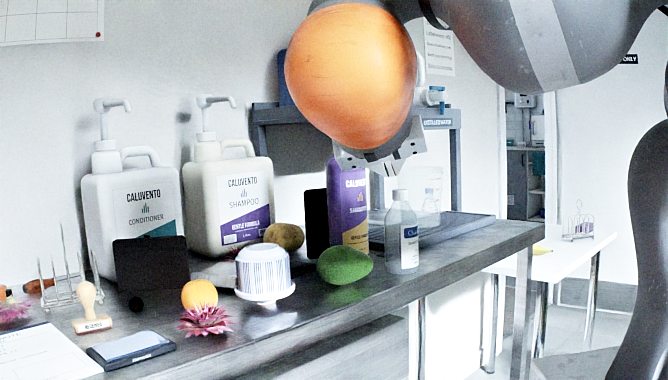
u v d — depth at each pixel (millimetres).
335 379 812
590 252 1633
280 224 1142
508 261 1585
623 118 2680
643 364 653
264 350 697
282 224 1144
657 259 639
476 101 2204
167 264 916
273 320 754
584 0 336
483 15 376
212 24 1268
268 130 1429
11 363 562
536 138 5444
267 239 1131
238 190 1152
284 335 721
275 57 1422
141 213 988
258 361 691
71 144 1041
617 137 2725
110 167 963
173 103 1215
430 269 981
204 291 774
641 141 666
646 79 2536
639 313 689
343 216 998
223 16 1288
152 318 770
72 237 1060
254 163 1177
